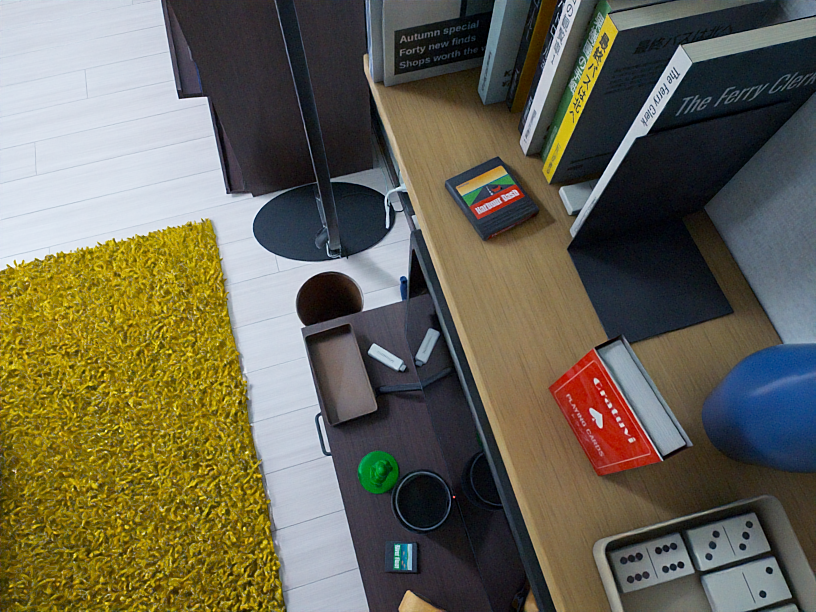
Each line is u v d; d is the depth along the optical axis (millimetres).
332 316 1632
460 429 742
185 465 1449
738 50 258
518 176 442
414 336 958
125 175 1817
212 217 1760
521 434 363
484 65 445
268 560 1360
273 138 1569
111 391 1518
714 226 427
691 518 339
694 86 271
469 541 1017
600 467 343
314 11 1235
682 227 424
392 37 429
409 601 910
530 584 570
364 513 1034
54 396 1511
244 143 1553
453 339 664
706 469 356
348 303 1585
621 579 320
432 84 478
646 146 306
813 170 333
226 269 1690
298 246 1715
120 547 1373
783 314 385
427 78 480
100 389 1517
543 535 339
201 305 1626
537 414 368
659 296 401
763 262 391
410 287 848
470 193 425
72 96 1943
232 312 1635
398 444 1083
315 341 1160
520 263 412
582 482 352
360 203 1778
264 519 1394
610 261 412
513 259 413
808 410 274
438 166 444
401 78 472
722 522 333
